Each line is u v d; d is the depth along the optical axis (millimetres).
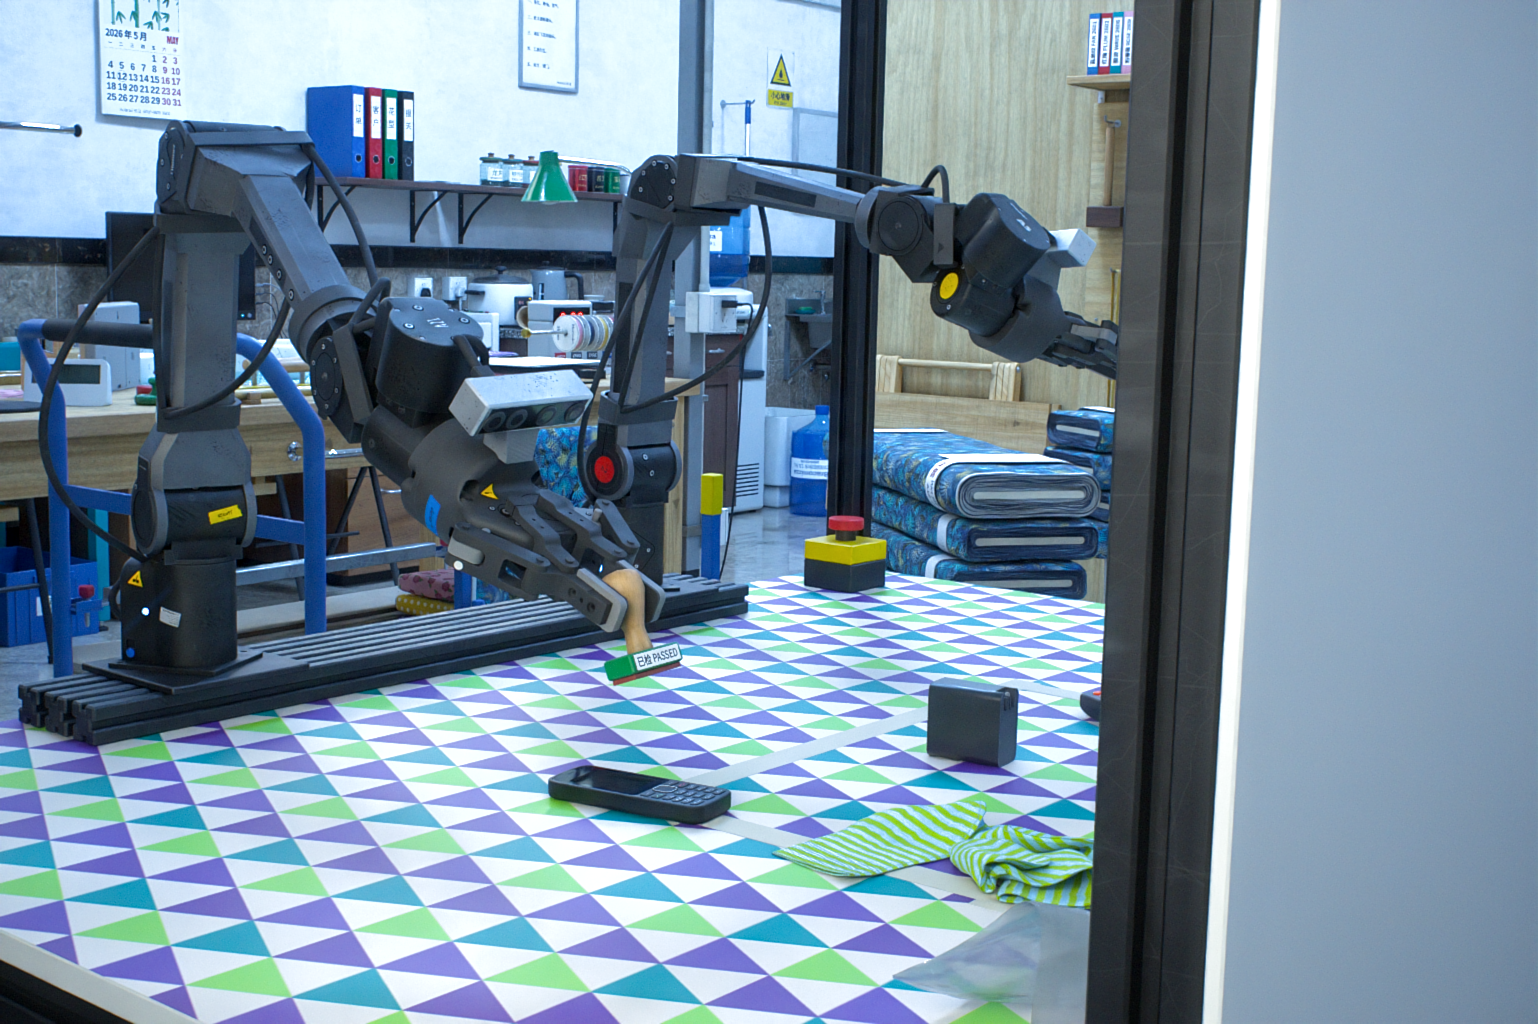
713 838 1209
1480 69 650
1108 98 5420
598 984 963
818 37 8687
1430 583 664
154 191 5986
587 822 1236
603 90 7581
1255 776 563
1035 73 5555
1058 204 5549
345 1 6510
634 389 1852
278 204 1315
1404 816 668
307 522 2450
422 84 6824
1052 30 5509
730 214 1815
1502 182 679
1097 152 5418
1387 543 627
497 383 1098
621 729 1480
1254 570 547
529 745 1426
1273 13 523
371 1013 919
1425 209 623
